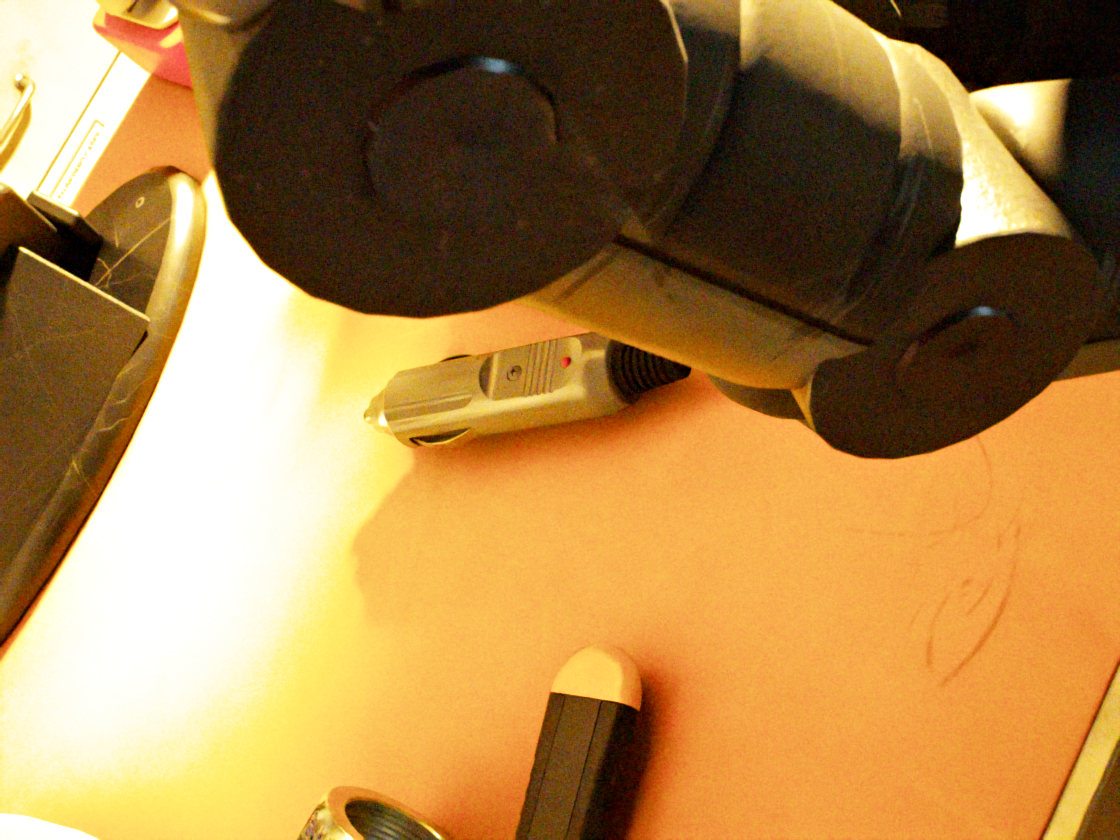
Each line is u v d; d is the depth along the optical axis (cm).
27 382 43.1
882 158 8.0
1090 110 9.5
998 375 9.5
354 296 7.2
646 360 31.3
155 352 44.5
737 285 8.0
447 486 35.3
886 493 28.2
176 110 51.4
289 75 6.1
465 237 7.1
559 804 28.0
